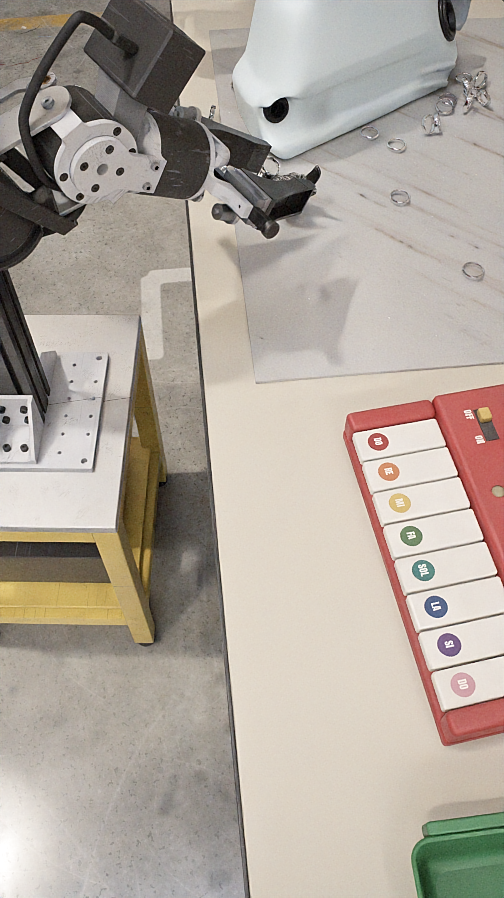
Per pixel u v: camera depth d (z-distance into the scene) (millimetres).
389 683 511
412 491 550
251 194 545
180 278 1891
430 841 428
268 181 572
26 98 452
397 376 646
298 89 720
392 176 778
